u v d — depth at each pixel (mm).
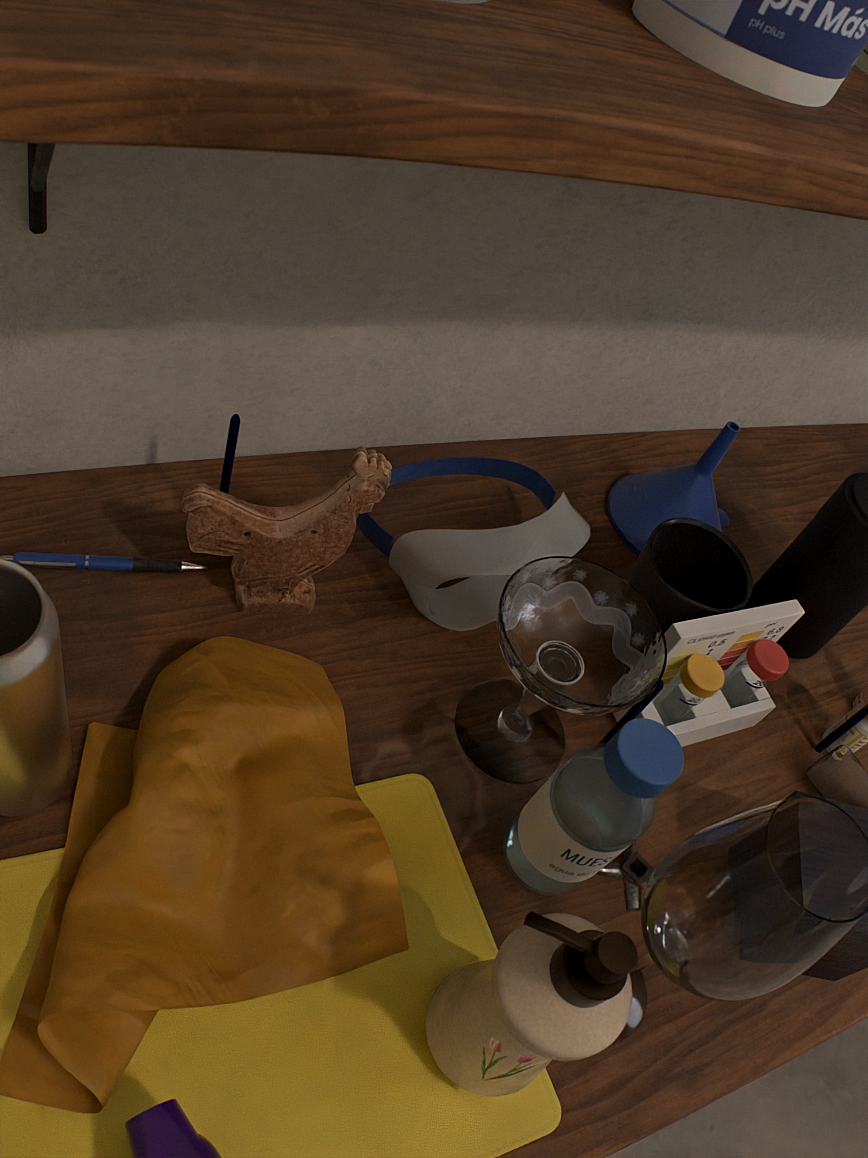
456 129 274
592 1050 378
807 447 961
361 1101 446
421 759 589
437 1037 454
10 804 464
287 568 587
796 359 882
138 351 589
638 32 374
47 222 487
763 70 364
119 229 509
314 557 586
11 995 426
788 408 954
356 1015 473
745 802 644
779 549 836
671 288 731
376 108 258
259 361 638
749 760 669
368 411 724
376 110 259
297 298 604
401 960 500
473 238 616
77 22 229
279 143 256
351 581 662
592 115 289
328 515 559
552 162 298
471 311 674
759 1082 1372
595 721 650
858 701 730
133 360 593
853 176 352
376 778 571
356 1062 458
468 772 593
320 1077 448
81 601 584
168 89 230
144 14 244
